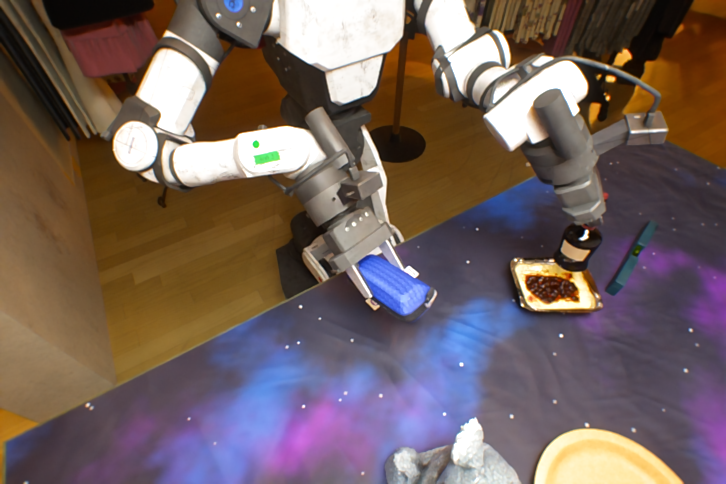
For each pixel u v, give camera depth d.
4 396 1.138
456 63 0.678
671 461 0.552
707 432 0.578
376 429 0.581
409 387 0.624
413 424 0.586
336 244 0.559
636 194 0.944
